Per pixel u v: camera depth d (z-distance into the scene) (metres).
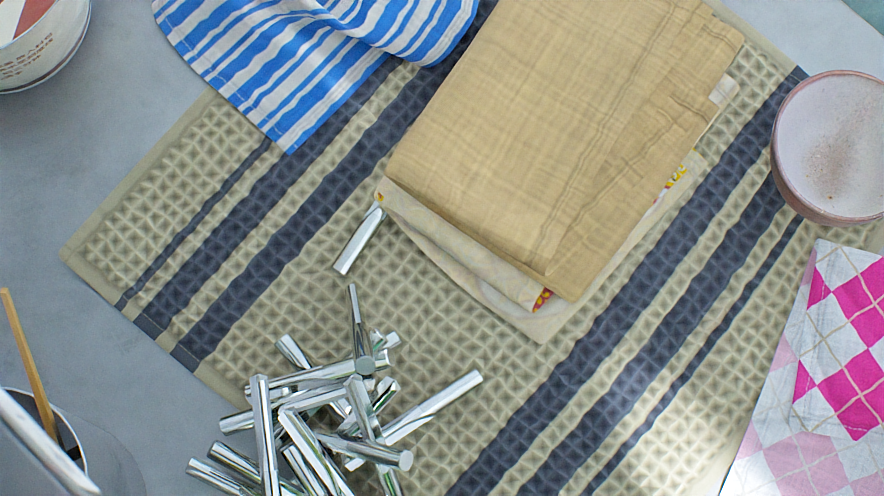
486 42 0.780
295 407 0.718
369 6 0.769
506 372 0.755
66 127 0.798
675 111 0.781
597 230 0.762
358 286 0.768
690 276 0.767
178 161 0.788
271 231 0.777
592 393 0.751
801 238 0.772
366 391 0.704
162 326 0.764
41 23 0.722
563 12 0.791
